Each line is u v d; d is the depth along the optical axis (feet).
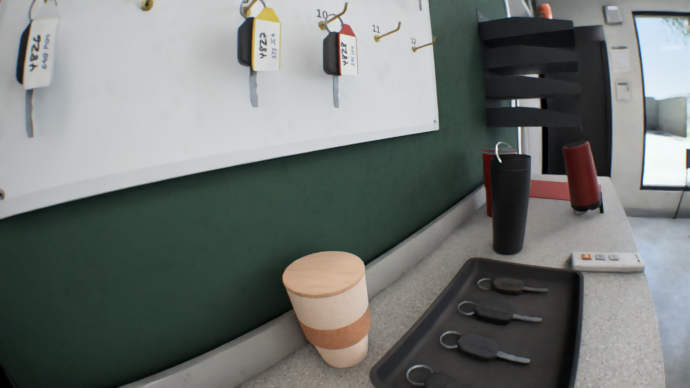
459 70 2.357
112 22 0.393
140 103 0.518
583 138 6.608
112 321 0.385
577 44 6.224
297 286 0.761
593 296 1.047
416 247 1.669
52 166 0.276
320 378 0.771
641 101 6.824
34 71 0.165
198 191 0.724
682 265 3.980
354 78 1.243
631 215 7.459
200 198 0.729
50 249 0.251
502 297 1.206
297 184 1.063
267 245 0.938
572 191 2.051
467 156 2.520
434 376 0.740
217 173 0.783
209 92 0.705
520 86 2.684
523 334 0.919
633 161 7.292
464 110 2.447
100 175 0.417
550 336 0.865
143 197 0.562
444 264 1.637
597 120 6.287
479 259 1.482
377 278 1.359
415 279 1.493
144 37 0.496
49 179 0.265
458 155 2.348
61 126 0.301
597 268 1.228
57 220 0.293
